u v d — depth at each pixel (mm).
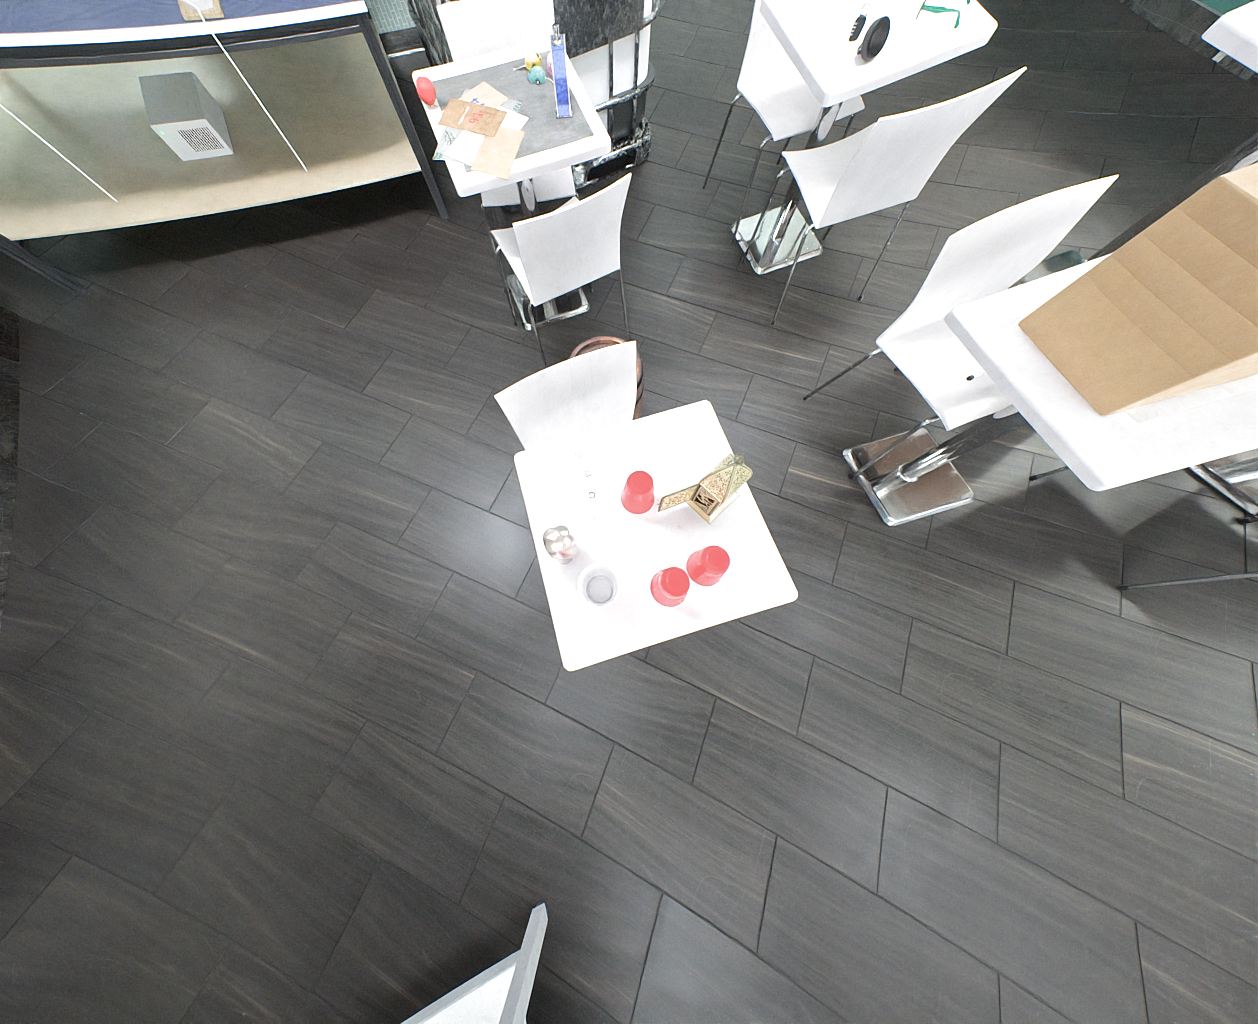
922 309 1438
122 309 2215
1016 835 1405
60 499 1879
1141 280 933
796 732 1497
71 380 2077
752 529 965
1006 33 2696
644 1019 1282
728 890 1362
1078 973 1314
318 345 2136
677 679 1559
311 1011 1319
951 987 1300
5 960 1402
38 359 2116
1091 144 2385
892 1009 1285
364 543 1777
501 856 1404
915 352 1496
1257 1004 1310
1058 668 1556
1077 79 2539
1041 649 1577
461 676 1586
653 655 1590
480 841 1418
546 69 1550
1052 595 1638
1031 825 1413
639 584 928
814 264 2228
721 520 974
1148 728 1499
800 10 1592
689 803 1434
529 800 1449
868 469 1798
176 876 1434
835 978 1302
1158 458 997
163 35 1648
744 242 2262
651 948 1325
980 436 1440
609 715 1525
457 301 2219
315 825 1454
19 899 1444
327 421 1986
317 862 1422
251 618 1687
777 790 1441
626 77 2158
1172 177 2280
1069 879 1375
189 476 1903
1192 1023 1294
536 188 1824
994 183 2343
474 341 2129
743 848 1393
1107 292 977
